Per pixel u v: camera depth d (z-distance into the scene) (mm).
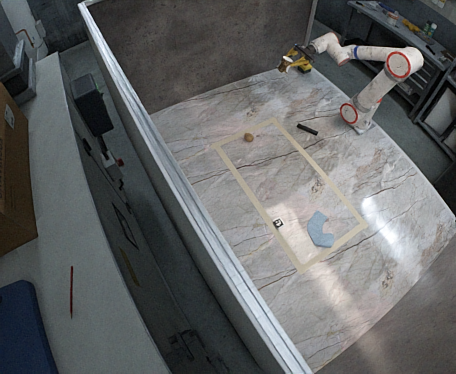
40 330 576
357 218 1156
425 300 738
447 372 317
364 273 1033
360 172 1277
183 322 1355
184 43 1185
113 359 577
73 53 3260
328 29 3507
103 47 558
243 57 1455
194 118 1443
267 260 1075
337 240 1109
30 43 2104
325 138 1379
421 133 2480
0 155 651
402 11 2286
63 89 1078
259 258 1079
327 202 1197
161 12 980
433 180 2181
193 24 1114
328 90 1576
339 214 1168
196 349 1202
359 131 1390
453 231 1104
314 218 1157
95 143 1550
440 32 1997
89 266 697
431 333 511
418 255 1057
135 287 785
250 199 1207
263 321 280
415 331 597
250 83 1589
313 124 1426
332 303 981
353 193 1219
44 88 1097
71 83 1373
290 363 255
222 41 1285
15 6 1739
